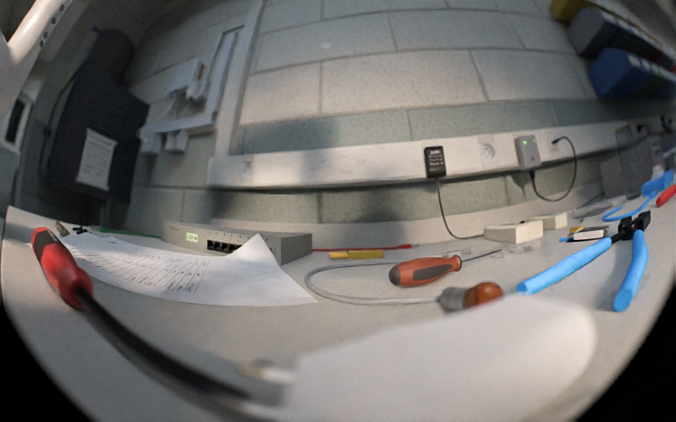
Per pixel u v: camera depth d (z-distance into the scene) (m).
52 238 0.052
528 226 0.256
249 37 0.822
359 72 0.692
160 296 0.104
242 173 0.602
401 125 0.607
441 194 0.523
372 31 0.741
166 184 0.720
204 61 0.901
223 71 0.800
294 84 0.729
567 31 0.534
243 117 0.731
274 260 0.289
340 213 0.563
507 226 0.308
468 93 0.593
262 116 0.714
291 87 0.727
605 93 0.397
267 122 0.706
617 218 0.116
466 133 0.558
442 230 0.475
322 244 0.525
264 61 0.799
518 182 0.477
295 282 0.204
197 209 0.655
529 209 0.429
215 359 0.057
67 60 0.659
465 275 0.176
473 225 0.459
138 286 0.105
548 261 0.129
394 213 0.535
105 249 0.154
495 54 0.614
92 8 0.757
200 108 0.799
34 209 0.390
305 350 0.077
